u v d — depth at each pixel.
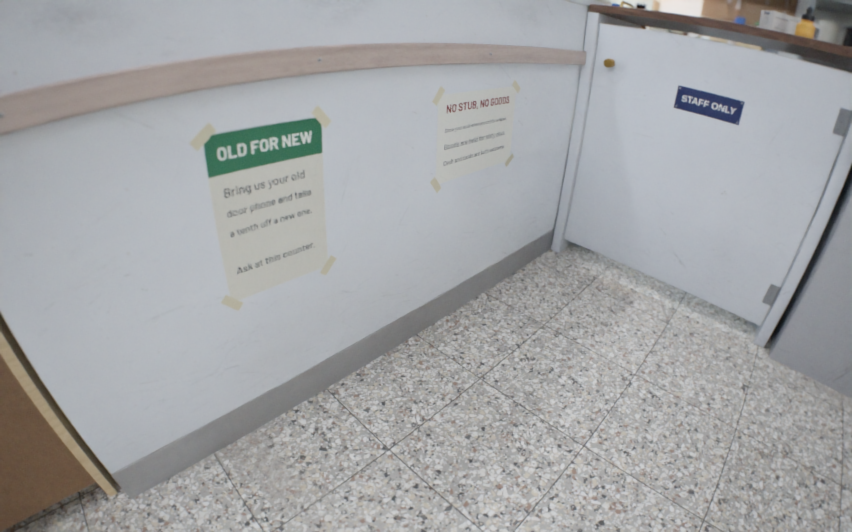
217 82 0.516
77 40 0.376
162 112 0.491
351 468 0.778
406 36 0.736
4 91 0.337
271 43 0.564
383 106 0.769
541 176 1.328
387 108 0.777
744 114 0.957
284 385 0.855
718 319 1.228
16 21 0.318
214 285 0.653
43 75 0.363
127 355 0.572
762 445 0.795
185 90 0.488
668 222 1.233
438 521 0.688
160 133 0.501
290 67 0.586
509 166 1.166
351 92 0.705
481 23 0.861
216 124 0.556
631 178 1.277
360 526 0.671
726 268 1.136
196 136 0.540
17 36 0.326
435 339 1.134
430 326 1.180
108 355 0.547
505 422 0.895
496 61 0.922
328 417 0.887
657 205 1.242
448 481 0.763
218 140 0.567
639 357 1.079
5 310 0.412
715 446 0.808
